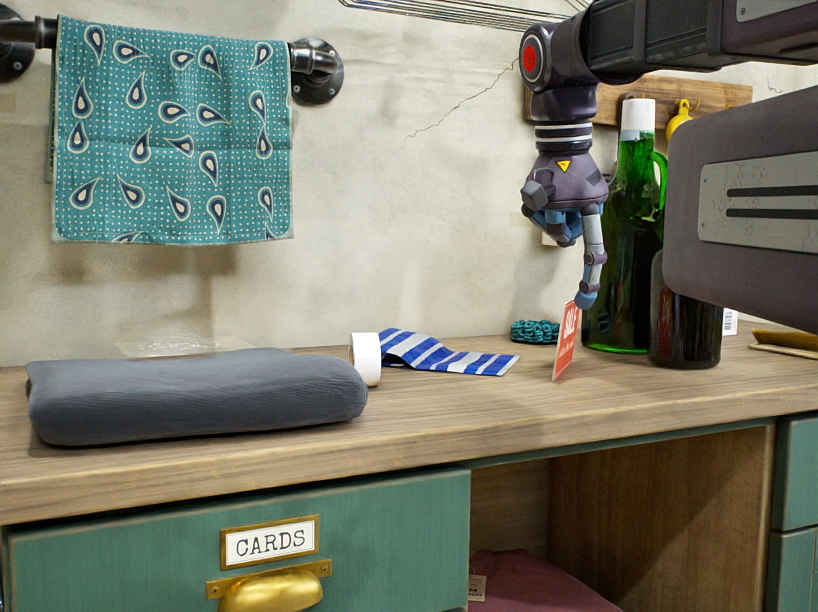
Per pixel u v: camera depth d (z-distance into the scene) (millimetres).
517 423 746
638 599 1137
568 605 1046
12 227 936
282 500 663
